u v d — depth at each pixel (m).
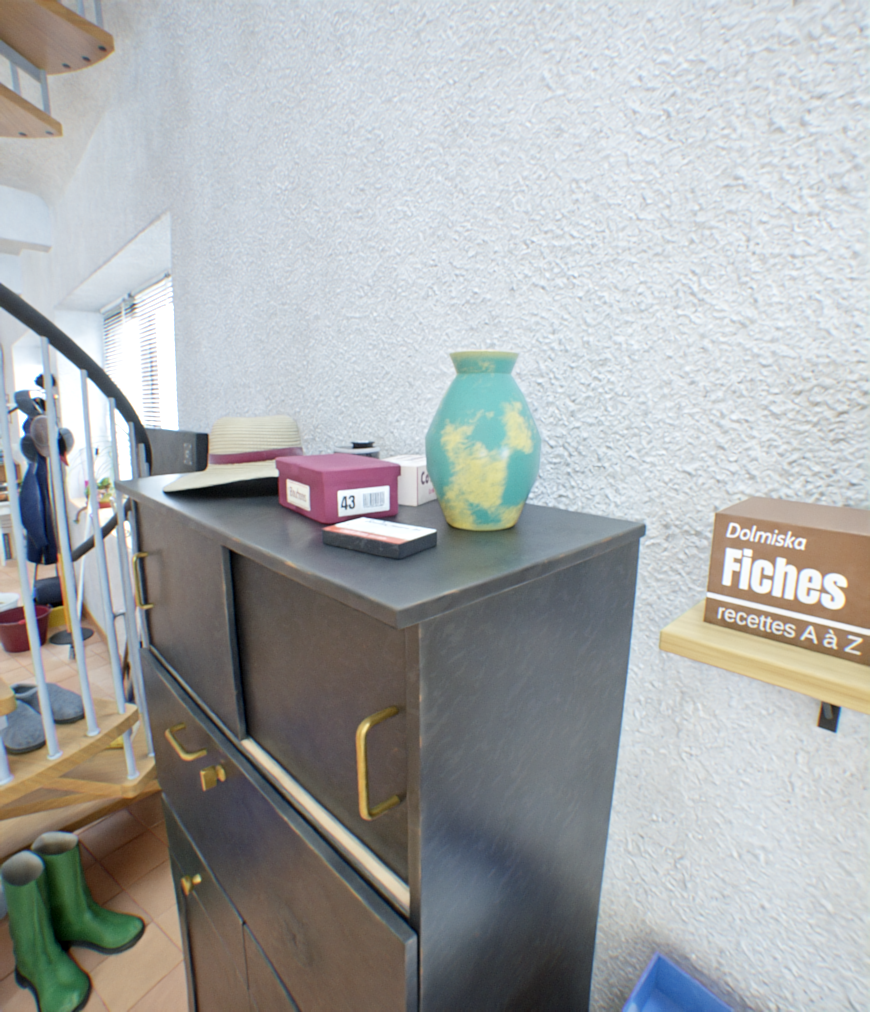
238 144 1.453
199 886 1.057
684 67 0.616
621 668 0.744
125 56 2.066
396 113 0.986
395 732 0.543
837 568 0.425
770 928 0.657
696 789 0.714
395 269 1.038
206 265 1.681
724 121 0.594
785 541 0.453
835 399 0.553
